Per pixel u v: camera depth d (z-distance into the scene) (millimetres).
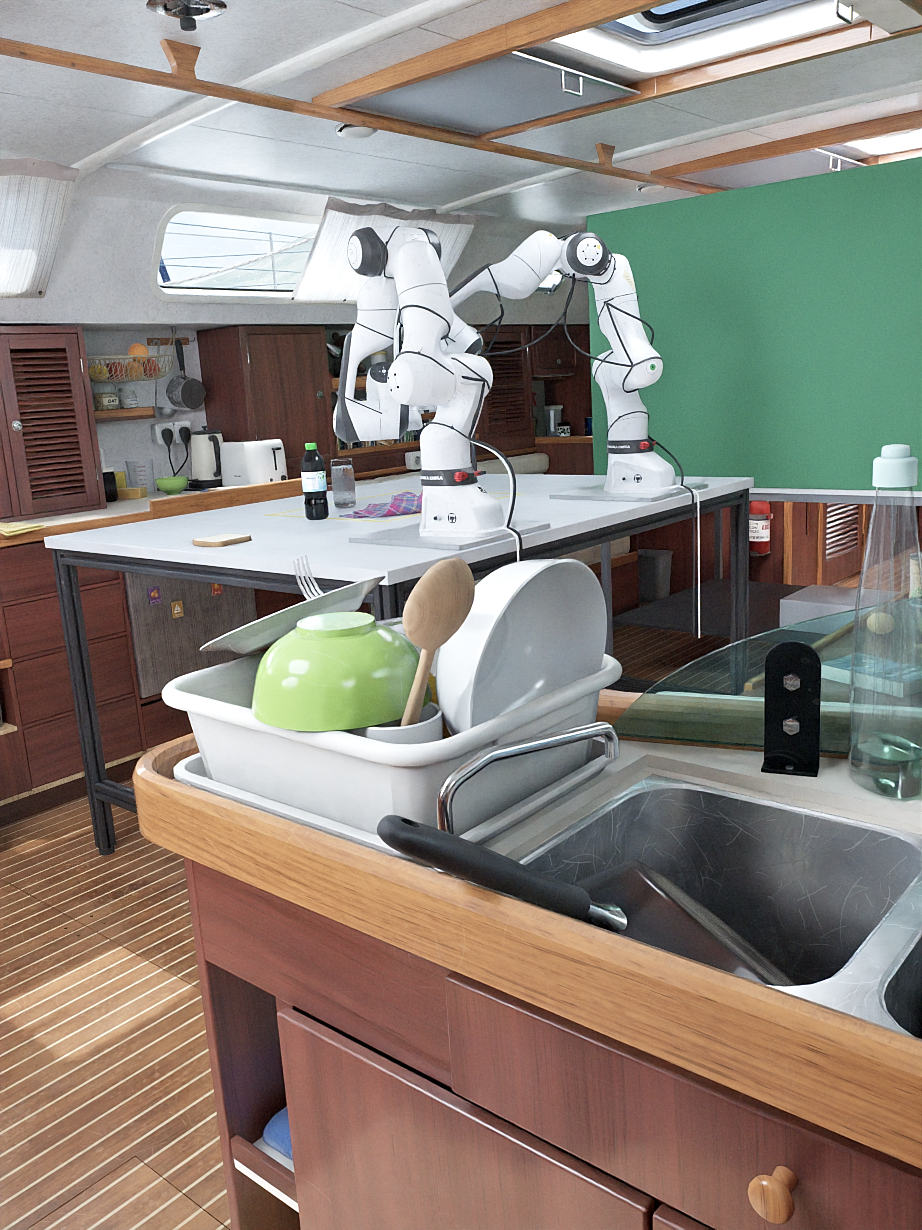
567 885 714
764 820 894
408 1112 797
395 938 725
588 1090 667
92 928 2530
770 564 5378
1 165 2879
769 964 828
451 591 695
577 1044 665
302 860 778
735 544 3173
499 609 777
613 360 2804
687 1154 624
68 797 3343
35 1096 1927
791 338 3577
